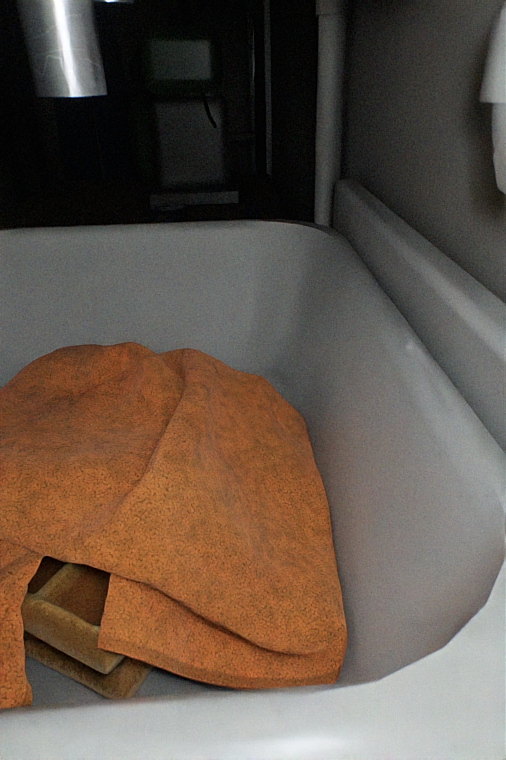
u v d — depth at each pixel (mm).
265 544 287
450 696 119
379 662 233
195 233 492
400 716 115
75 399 329
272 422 356
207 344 521
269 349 515
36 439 299
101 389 339
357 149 495
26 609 243
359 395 304
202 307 510
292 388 484
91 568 266
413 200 351
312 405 407
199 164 1134
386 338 282
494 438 205
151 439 297
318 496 327
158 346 519
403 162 368
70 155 2418
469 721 116
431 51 311
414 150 345
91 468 269
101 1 231
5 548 255
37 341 513
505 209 235
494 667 124
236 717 116
